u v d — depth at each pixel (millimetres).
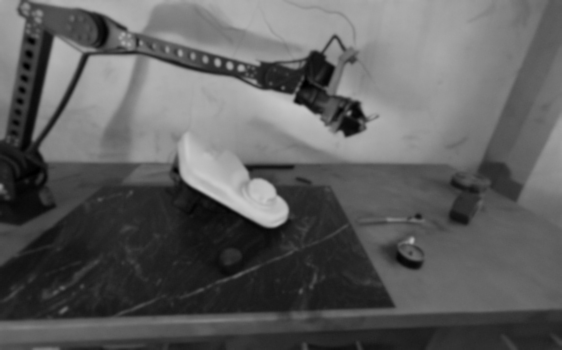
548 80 963
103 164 982
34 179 653
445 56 923
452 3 850
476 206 644
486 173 1154
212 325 412
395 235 625
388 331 480
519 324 496
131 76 890
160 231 610
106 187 806
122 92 911
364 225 660
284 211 605
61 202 720
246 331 424
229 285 469
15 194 596
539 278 510
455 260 550
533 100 1016
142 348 963
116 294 445
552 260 559
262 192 571
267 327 422
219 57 528
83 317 404
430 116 1020
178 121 969
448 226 667
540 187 1061
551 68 953
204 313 416
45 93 898
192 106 947
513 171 1096
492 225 677
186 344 955
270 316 417
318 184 875
